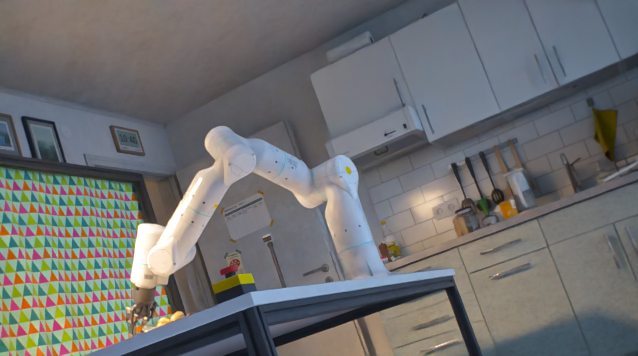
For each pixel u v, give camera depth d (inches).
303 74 198.07
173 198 208.57
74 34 150.59
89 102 184.07
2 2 132.15
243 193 198.76
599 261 147.34
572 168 166.47
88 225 138.97
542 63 161.18
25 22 140.66
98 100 184.64
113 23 151.34
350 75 178.91
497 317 155.22
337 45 194.22
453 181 181.49
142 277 104.09
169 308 152.04
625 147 166.08
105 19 148.85
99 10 144.93
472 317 157.30
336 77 180.36
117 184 152.62
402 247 186.55
